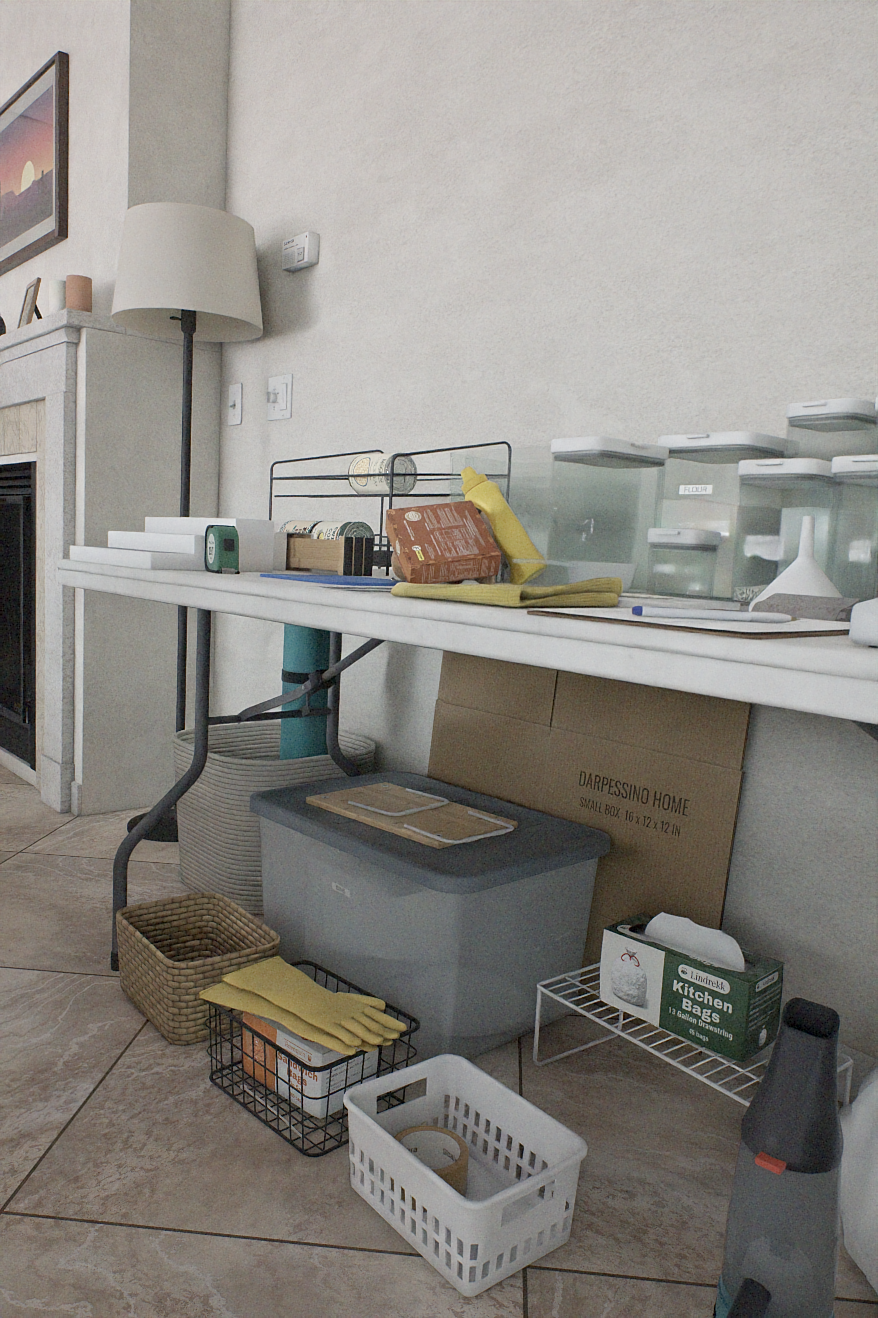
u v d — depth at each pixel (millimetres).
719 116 1560
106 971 1761
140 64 2562
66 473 2626
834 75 1415
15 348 2852
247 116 2656
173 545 1567
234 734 2371
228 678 2858
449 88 2038
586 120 1765
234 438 2777
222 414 2825
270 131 2571
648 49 1658
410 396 2174
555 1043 1584
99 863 2331
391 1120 1245
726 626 761
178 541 1551
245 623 2770
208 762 2051
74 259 2878
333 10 2338
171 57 2613
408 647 2214
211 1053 1413
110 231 2674
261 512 2680
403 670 2231
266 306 2620
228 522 1565
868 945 1426
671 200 1634
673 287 1638
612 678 791
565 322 1821
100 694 2701
